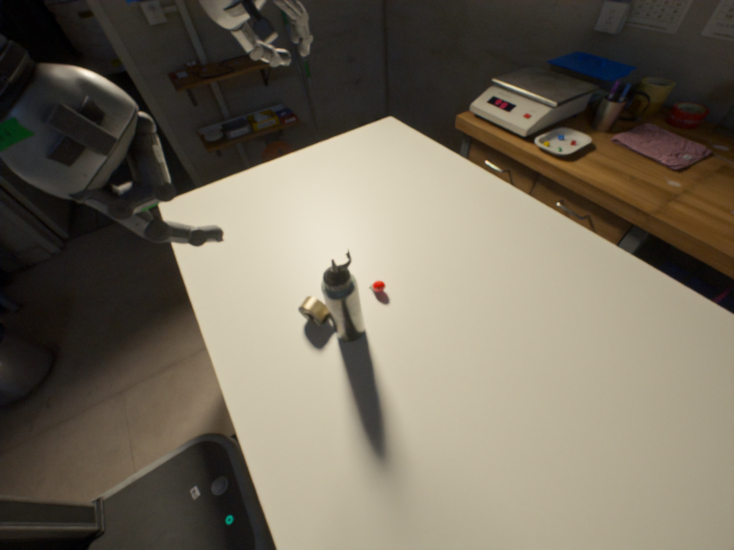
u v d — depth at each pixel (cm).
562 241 71.6
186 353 150.4
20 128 18.3
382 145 104.6
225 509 88.3
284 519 42.3
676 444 44.8
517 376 52.6
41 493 116.3
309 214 83.8
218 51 181.4
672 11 100.6
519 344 56.3
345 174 94.9
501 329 58.4
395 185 89.6
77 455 124.1
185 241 29.1
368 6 208.1
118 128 21.7
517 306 61.4
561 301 61.4
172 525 86.7
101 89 20.9
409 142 104.7
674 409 47.8
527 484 43.0
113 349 154.4
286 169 98.9
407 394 51.9
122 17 152.7
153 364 147.8
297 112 228.1
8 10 329.1
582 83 105.5
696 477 42.2
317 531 41.3
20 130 18.4
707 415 46.9
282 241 77.7
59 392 141.7
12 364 132.5
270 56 43.7
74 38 370.5
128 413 133.6
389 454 46.5
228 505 88.9
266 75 202.3
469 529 40.4
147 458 121.9
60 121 18.0
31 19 341.2
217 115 202.0
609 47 119.1
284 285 68.6
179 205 90.4
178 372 144.3
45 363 145.9
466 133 120.1
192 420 130.1
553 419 48.1
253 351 58.8
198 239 29.9
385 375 54.3
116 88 21.9
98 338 159.1
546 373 52.6
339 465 46.0
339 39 211.7
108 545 84.6
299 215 83.8
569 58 119.7
